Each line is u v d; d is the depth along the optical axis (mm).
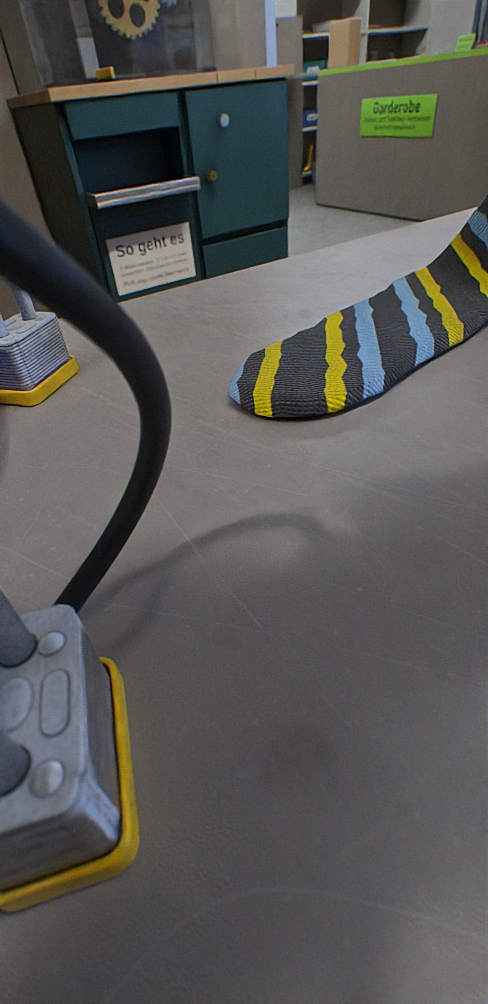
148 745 106
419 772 97
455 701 108
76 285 56
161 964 79
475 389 210
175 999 76
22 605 140
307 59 4959
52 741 77
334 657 119
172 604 135
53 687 84
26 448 205
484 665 114
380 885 84
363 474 172
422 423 193
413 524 151
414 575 136
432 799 94
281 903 84
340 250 399
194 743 106
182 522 161
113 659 124
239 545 151
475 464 171
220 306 320
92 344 289
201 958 79
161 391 87
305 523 155
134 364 75
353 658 118
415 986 75
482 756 99
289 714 109
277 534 153
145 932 82
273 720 108
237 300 326
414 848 88
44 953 82
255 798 97
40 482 186
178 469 184
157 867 89
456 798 93
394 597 131
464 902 82
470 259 293
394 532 149
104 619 133
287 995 75
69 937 83
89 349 283
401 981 75
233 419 209
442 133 3128
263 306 313
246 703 112
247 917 83
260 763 101
